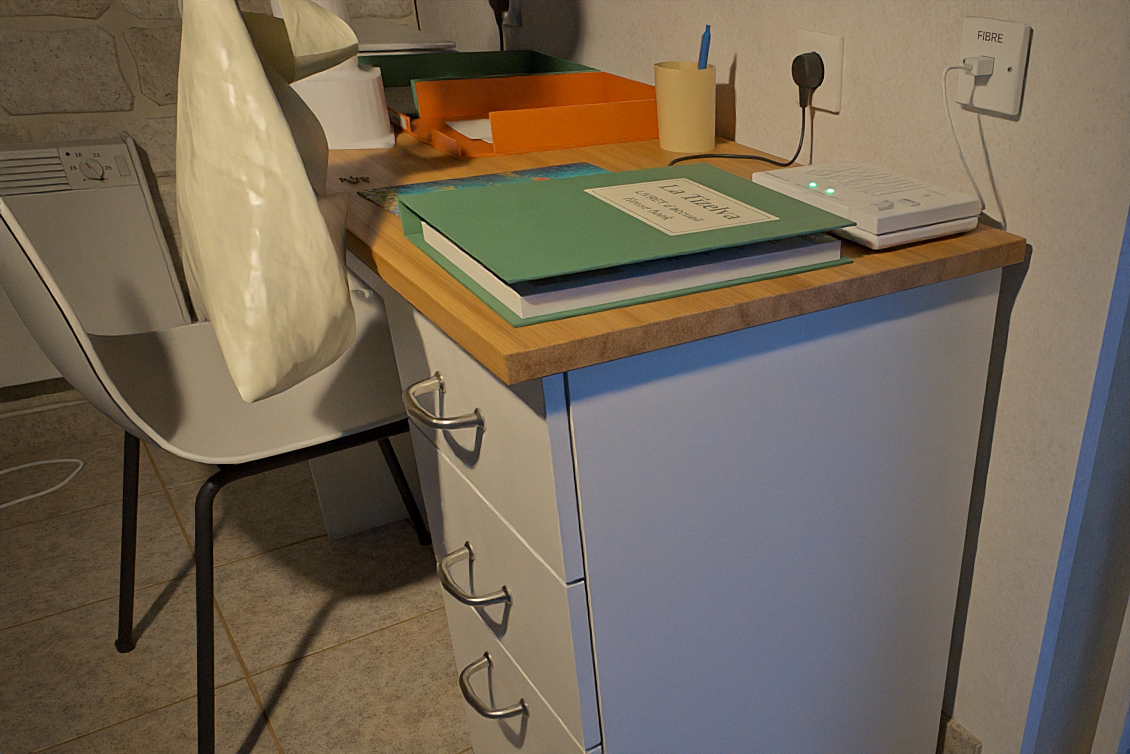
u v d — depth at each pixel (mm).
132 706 1413
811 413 913
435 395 958
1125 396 1043
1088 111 906
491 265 728
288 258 768
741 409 856
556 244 779
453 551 1014
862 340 914
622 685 909
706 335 785
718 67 1333
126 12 1843
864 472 997
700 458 850
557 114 1221
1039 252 997
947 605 1206
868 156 1153
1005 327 1063
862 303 893
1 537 1755
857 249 929
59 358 1029
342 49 882
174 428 1180
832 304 857
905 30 1051
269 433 1173
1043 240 989
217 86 755
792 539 972
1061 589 1140
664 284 792
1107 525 1144
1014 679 1225
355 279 1621
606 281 761
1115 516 1147
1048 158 956
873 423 974
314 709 1420
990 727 1292
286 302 769
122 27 1849
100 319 1923
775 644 1026
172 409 1233
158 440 1055
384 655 1526
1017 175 991
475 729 1278
